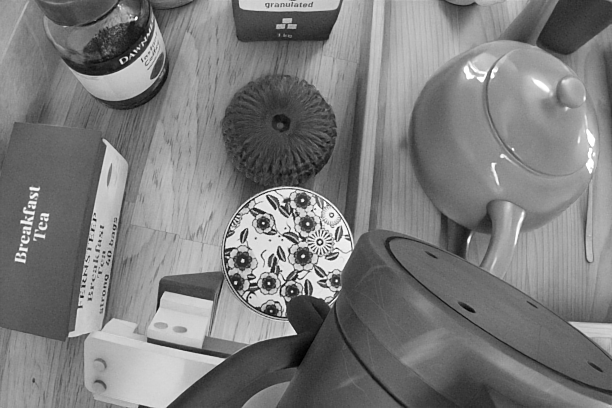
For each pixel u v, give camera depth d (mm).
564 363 51
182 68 363
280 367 77
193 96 359
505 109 236
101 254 291
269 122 321
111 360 156
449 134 257
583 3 326
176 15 374
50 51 333
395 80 370
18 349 300
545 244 352
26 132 260
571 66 397
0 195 249
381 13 343
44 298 239
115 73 287
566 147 231
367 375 56
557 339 63
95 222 275
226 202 342
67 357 303
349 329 62
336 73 376
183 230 334
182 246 332
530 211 250
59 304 239
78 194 255
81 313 262
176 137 350
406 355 50
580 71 397
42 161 257
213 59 368
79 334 261
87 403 297
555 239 354
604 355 67
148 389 159
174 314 178
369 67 331
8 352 298
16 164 254
